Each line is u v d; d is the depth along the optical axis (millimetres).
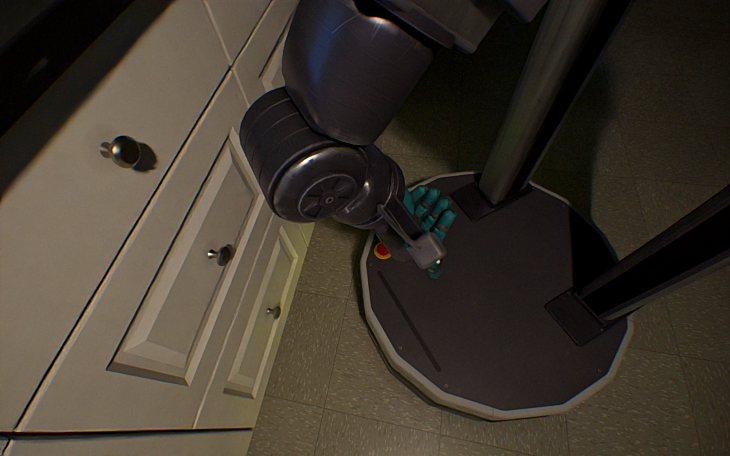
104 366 347
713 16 1628
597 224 1103
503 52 1598
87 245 310
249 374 712
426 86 1514
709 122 1285
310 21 150
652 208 1117
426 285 781
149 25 345
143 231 374
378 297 776
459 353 701
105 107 310
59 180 278
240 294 623
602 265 772
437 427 850
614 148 1256
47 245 276
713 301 951
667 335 916
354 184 202
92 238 315
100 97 304
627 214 1113
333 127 170
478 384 668
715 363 871
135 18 328
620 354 676
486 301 751
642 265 552
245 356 681
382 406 884
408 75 162
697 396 838
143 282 384
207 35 435
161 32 361
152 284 409
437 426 851
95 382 338
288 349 977
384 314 755
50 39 233
